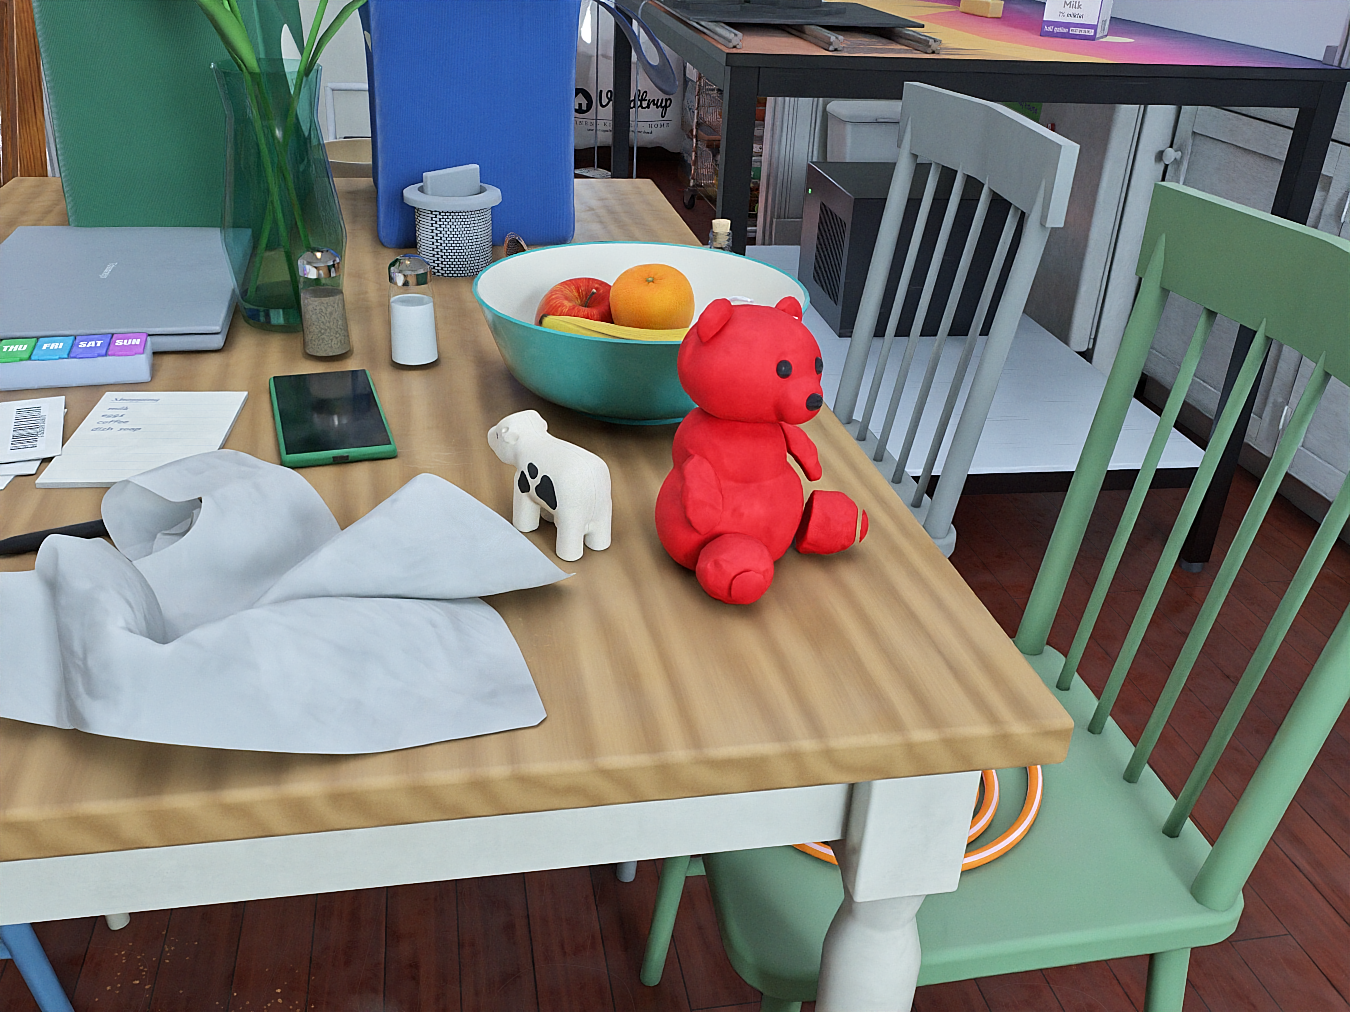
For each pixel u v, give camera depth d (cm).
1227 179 258.6
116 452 78.9
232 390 90.1
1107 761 102.8
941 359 255.3
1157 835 94.9
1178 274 99.8
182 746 53.5
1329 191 228.4
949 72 175.1
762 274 95.9
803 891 87.9
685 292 86.0
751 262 96.8
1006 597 214.1
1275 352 246.4
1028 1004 135.0
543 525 73.3
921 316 147.4
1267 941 144.8
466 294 113.4
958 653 62.8
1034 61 175.3
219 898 58.9
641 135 509.0
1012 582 218.9
